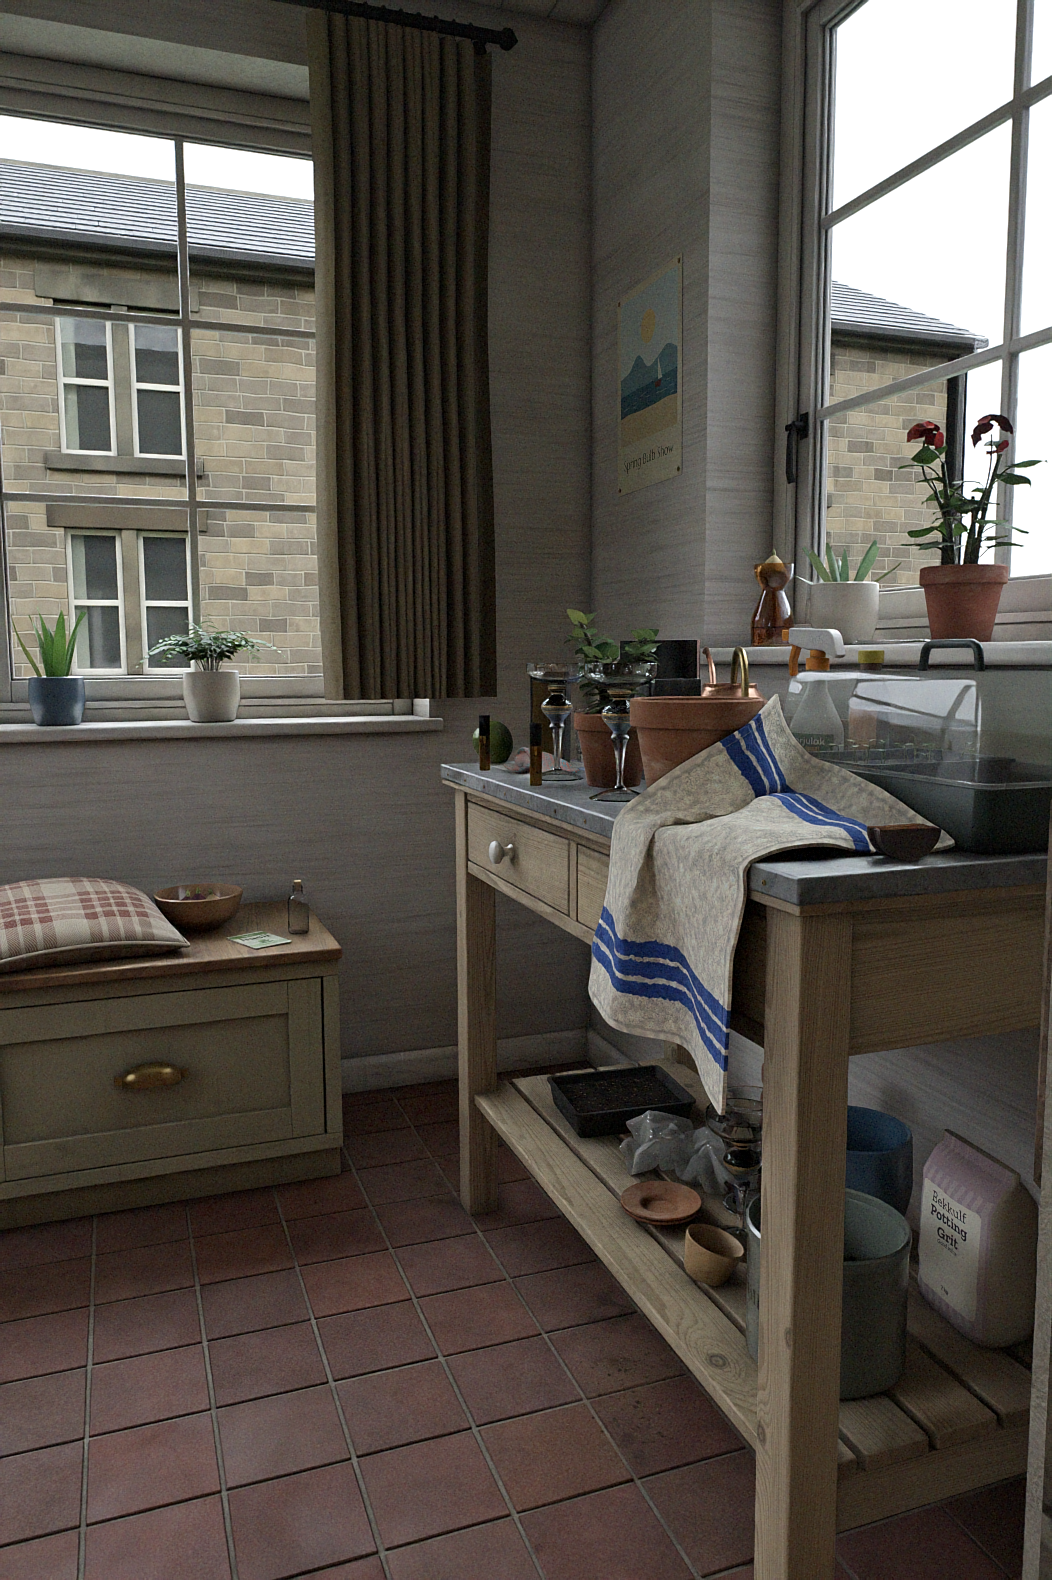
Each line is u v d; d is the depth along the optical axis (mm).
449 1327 1651
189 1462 1376
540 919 2685
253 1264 1826
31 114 2290
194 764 2370
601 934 1282
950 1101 1552
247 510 2519
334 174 2271
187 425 2455
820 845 1011
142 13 2190
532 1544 1246
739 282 2092
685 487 2189
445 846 2583
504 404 2523
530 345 2530
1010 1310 1222
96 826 2315
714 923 1040
